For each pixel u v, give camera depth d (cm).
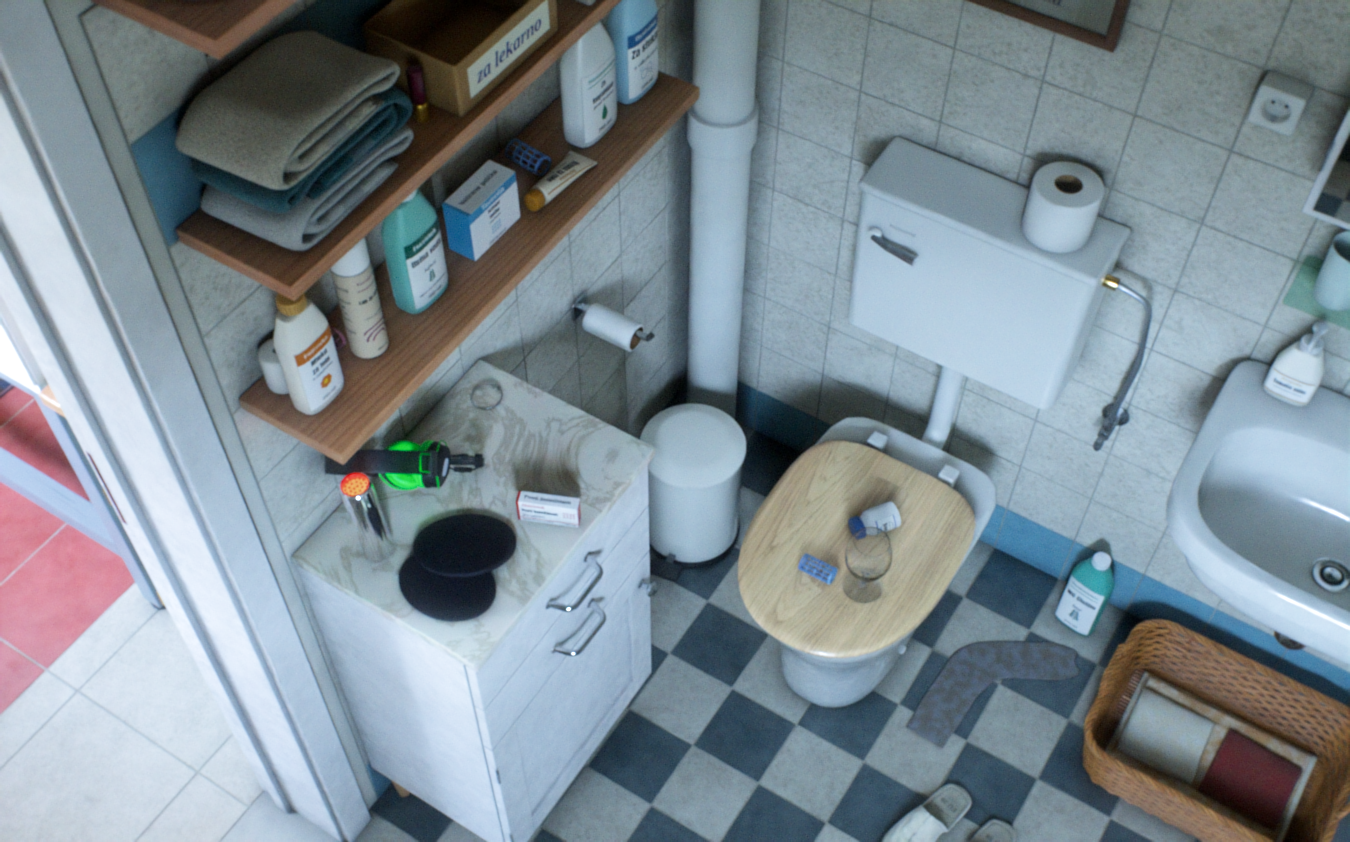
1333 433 231.5
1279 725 289.2
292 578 219.2
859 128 254.9
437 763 247.8
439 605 208.7
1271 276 228.6
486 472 224.0
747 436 336.7
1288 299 229.9
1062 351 245.6
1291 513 238.5
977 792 283.5
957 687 296.7
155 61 149.6
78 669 300.8
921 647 302.9
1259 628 287.6
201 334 175.4
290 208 155.8
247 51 160.5
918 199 241.0
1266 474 238.9
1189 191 226.1
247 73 156.0
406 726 243.0
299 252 160.4
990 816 280.5
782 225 283.3
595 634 232.4
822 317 295.8
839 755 288.3
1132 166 228.8
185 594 218.5
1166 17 208.1
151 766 287.7
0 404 343.6
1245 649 294.4
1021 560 315.8
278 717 238.7
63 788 285.0
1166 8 207.0
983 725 292.1
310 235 160.6
